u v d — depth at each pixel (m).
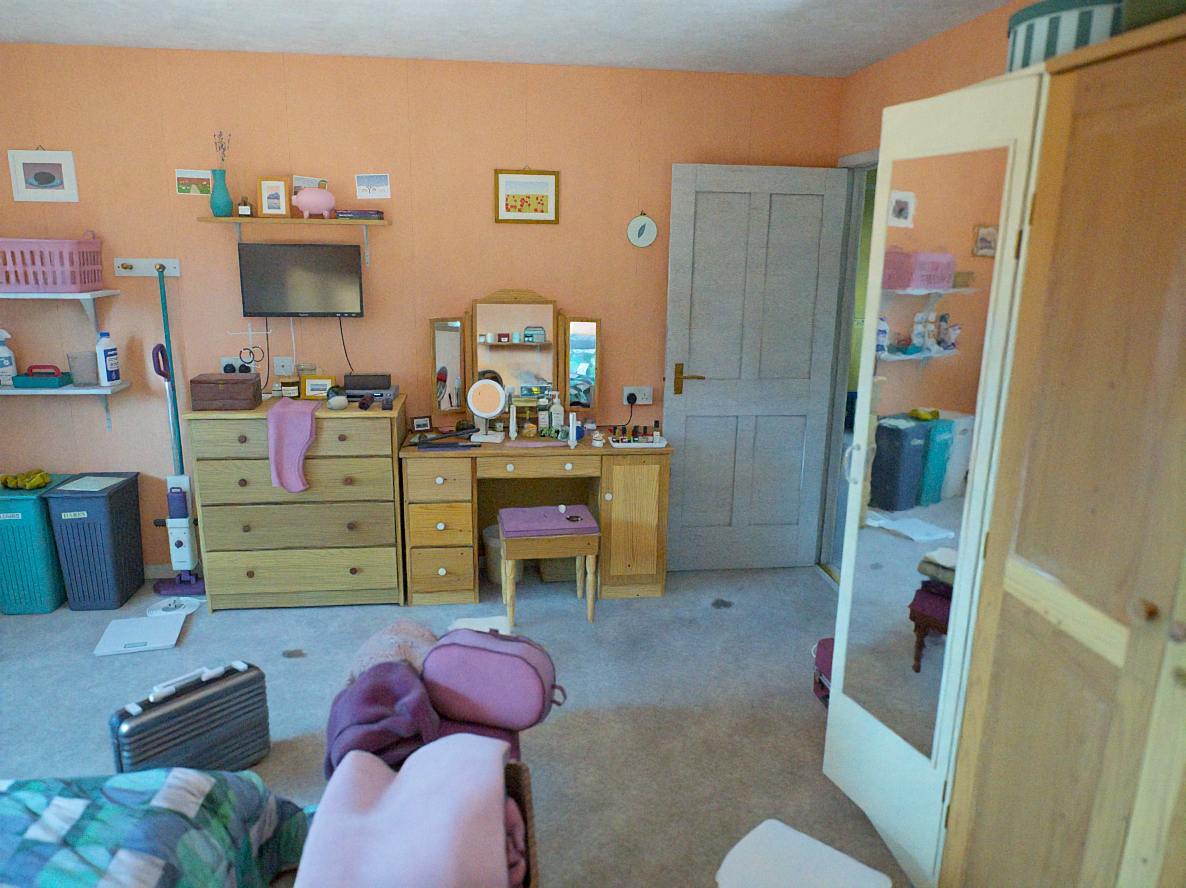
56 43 3.429
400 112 3.681
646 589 3.907
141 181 3.615
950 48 2.990
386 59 3.622
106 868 1.620
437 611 3.731
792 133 3.920
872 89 3.598
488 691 2.190
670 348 3.938
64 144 3.542
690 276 3.868
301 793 2.489
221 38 3.312
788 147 3.934
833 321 4.008
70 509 3.536
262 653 3.325
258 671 2.562
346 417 3.500
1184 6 1.343
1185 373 1.291
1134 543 1.406
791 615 3.752
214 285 3.757
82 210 3.613
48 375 3.689
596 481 3.882
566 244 3.912
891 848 2.284
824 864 2.070
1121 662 1.432
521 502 4.164
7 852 1.657
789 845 2.134
